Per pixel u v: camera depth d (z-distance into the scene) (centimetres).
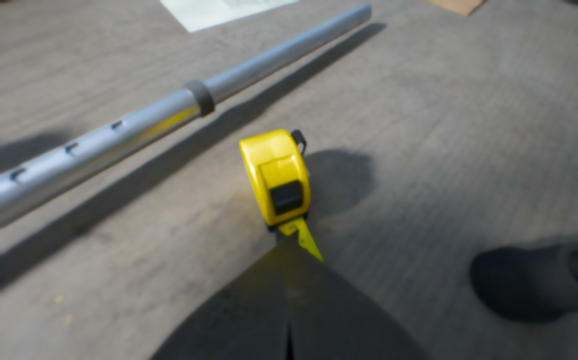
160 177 15.7
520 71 24.3
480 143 18.6
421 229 14.6
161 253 13.1
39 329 11.0
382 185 16.1
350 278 12.9
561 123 20.3
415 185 16.3
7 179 11.0
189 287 12.3
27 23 24.9
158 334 11.1
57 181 11.8
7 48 22.4
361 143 18.1
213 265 12.9
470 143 18.6
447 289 12.8
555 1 34.3
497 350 11.4
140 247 13.2
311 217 14.7
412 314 12.1
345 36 26.4
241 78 17.1
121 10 27.2
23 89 19.5
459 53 25.6
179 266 12.8
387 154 17.6
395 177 16.5
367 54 24.7
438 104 20.9
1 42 22.9
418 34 27.4
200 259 13.0
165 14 27.2
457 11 30.7
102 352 10.7
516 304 10.8
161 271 12.6
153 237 13.6
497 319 12.1
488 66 24.5
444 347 11.4
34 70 20.9
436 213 15.2
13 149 16.3
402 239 14.2
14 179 11.2
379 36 26.7
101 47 23.2
